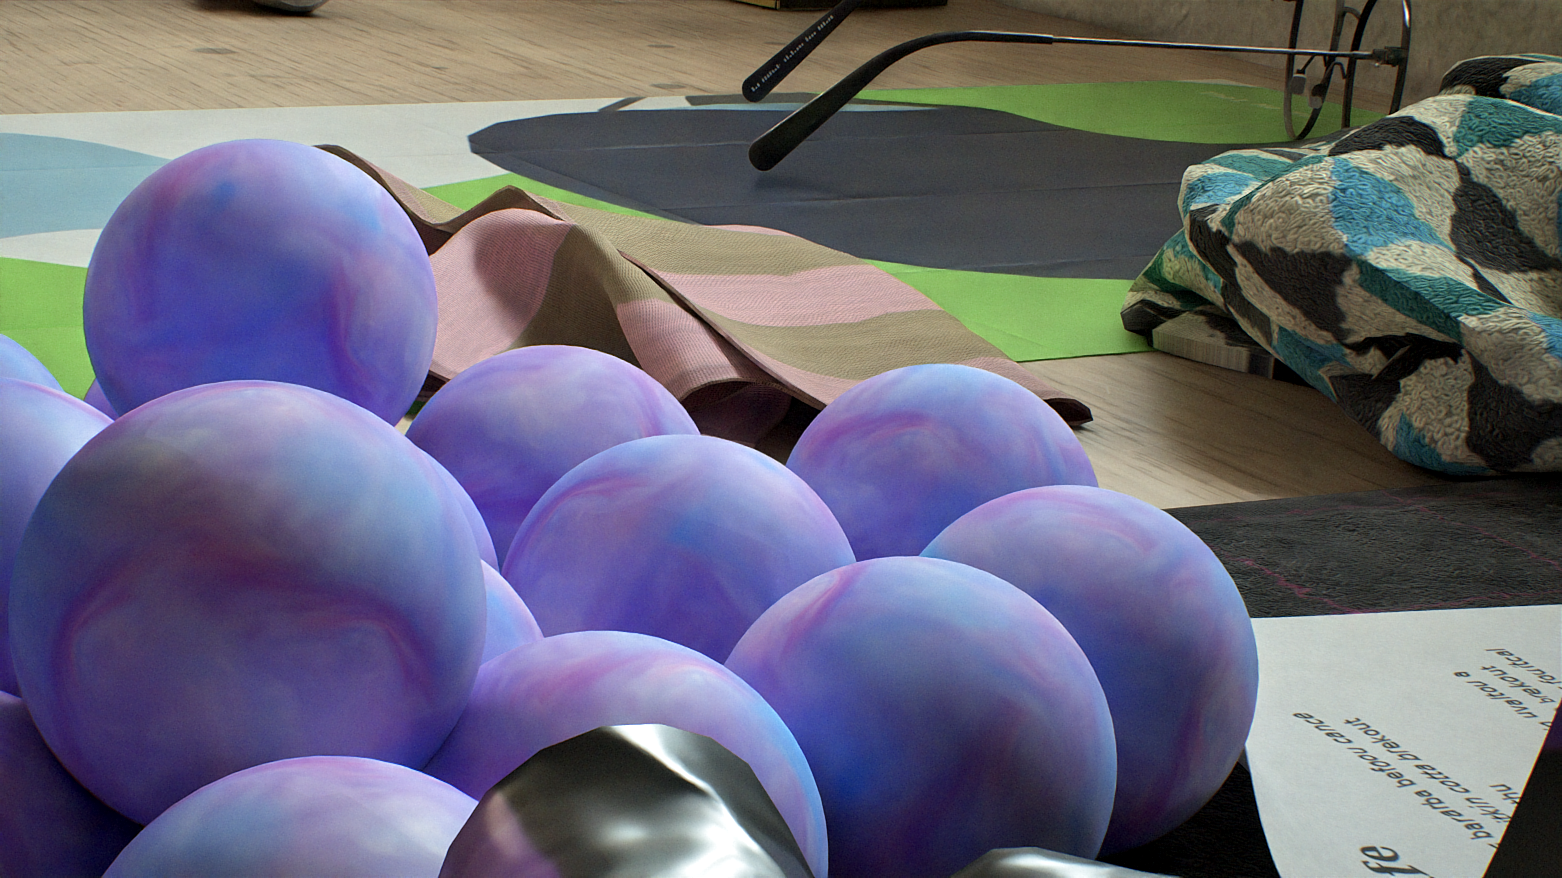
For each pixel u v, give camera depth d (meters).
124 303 0.316
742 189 0.686
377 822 0.210
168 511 0.230
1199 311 0.555
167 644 0.228
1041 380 0.504
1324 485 0.468
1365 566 0.411
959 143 0.767
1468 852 0.312
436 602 0.236
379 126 0.742
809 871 0.193
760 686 0.267
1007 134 0.785
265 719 0.230
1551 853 0.236
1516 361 0.449
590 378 0.338
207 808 0.213
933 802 0.259
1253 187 0.530
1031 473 0.335
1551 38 0.854
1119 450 0.481
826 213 0.663
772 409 0.487
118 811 0.241
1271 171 0.549
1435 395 0.468
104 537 0.231
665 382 0.475
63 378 0.486
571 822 0.182
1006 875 0.212
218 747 0.230
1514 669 0.371
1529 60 0.581
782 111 0.802
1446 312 0.455
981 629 0.265
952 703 0.261
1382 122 0.498
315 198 0.318
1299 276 0.480
